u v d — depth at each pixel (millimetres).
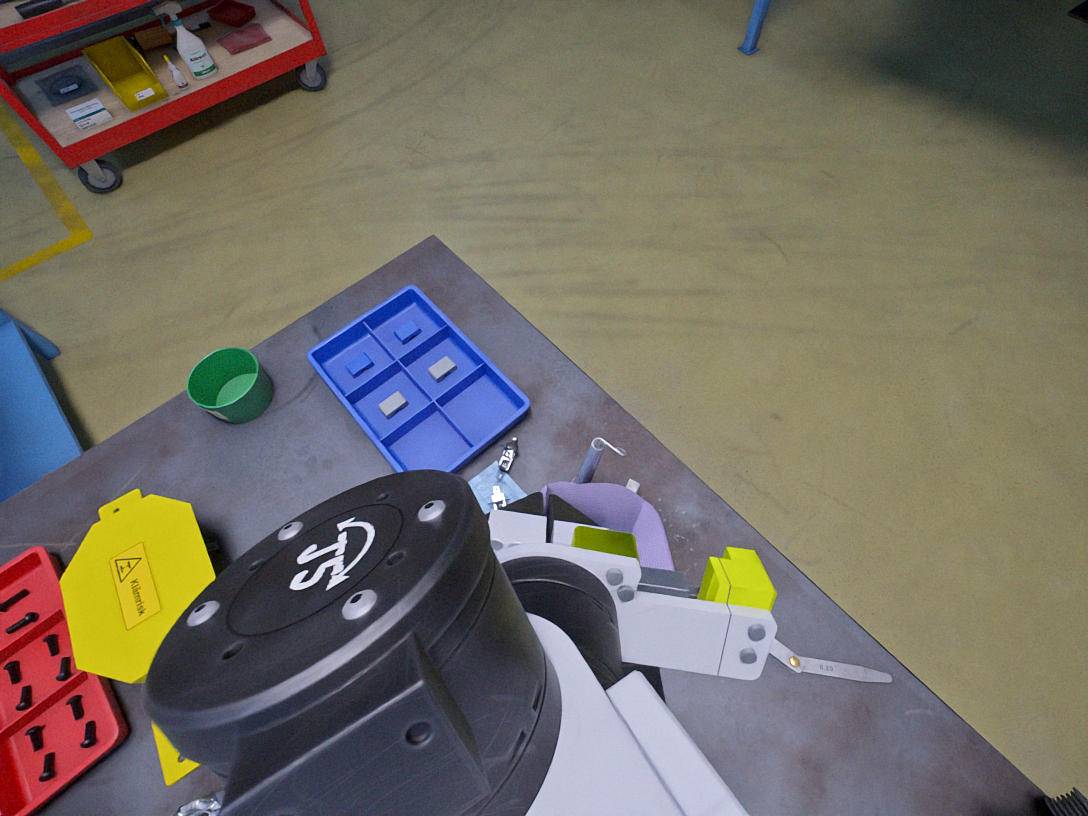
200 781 471
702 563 550
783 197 2058
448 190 2118
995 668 1286
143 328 1825
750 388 1662
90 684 507
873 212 2010
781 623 521
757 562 210
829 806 453
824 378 1673
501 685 88
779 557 551
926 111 2284
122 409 1675
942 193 2049
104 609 469
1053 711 1244
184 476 608
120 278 1936
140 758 481
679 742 86
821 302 1814
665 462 603
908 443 1563
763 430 1593
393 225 2032
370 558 90
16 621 536
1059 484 1496
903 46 2513
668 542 561
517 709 91
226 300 1876
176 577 481
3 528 584
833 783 461
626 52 2547
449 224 2028
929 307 1794
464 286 731
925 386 1652
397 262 755
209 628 89
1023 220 1971
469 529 89
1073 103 2278
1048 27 2545
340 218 2057
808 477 1520
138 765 478
